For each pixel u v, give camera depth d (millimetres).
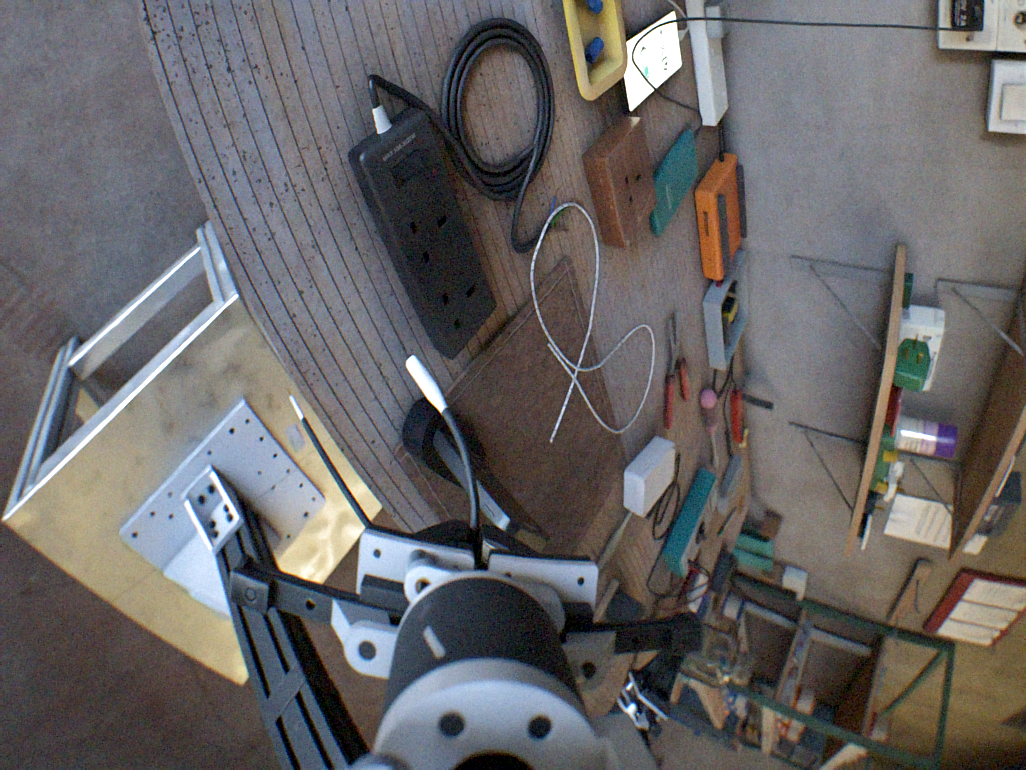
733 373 987
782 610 1558
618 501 586
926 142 652
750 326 1000
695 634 134
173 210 658
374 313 290
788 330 945
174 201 660
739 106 817
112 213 542
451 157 346
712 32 683
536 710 67
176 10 171
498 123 392
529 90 423
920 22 598
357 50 276
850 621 1278
